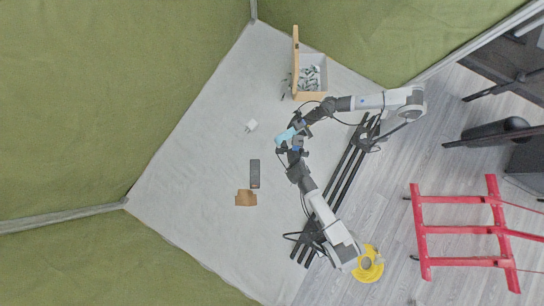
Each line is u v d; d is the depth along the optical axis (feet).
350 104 1.708
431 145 5.253
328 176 2.761
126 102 1.877
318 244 2.085
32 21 1.065
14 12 0.993
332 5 2.331
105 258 1.759
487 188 5.056
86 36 1.329
